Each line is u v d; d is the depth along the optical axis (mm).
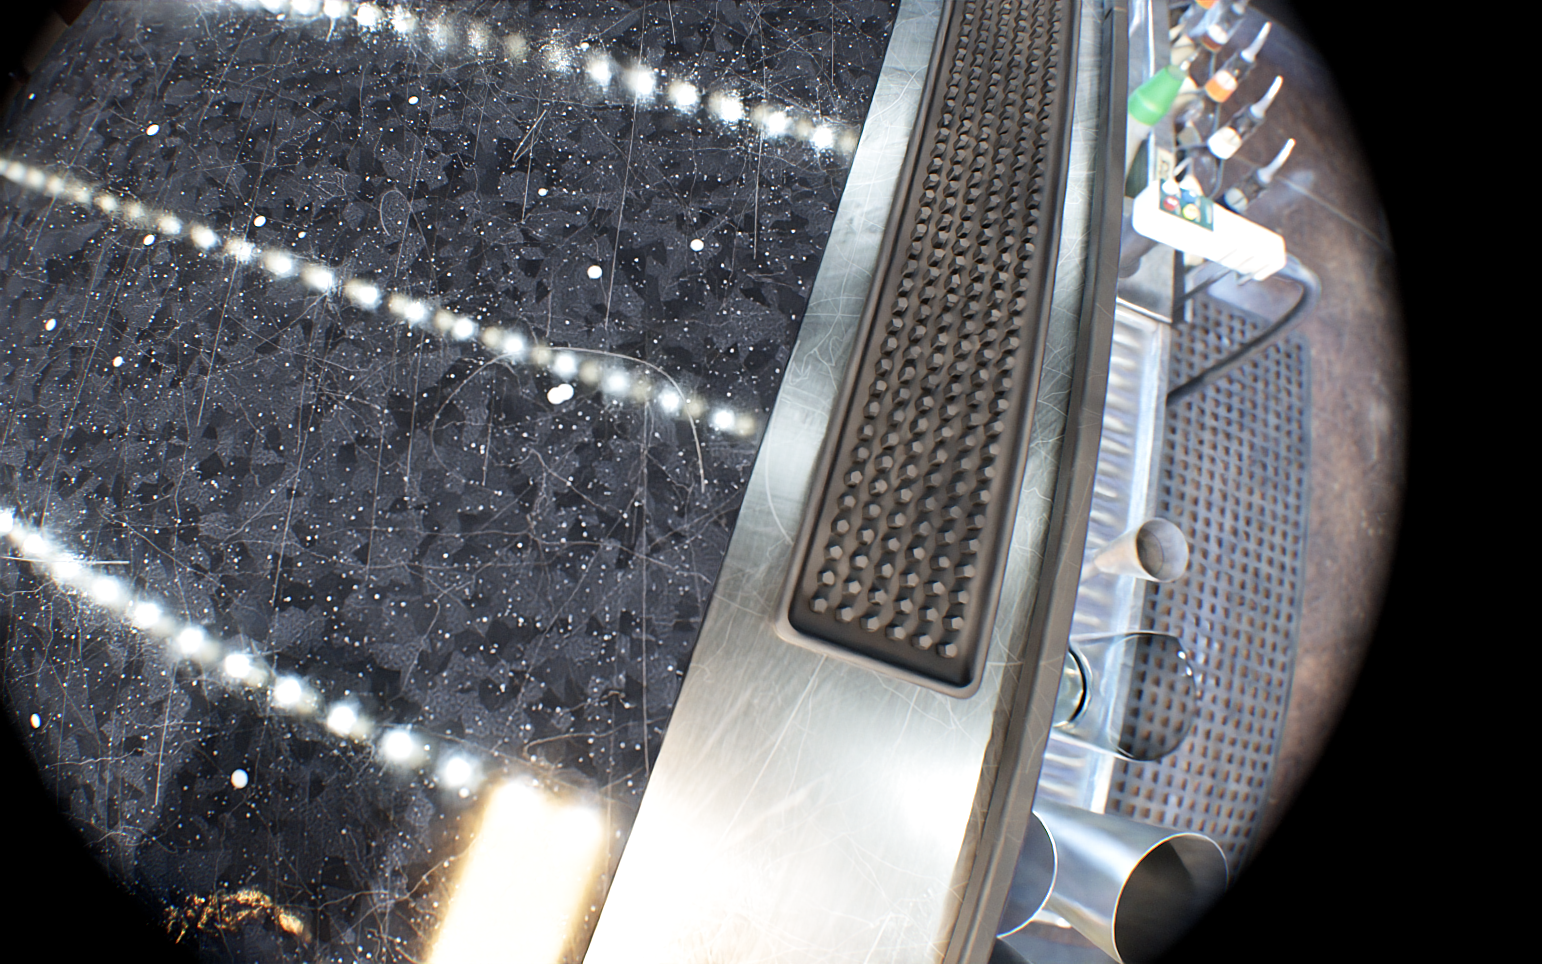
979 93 334
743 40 327
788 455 270
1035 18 349
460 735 220
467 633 231
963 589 250
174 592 231
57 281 274
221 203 289
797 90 317
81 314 269
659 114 310
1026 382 275
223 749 214
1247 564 1292
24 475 243
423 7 332
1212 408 1412
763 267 283
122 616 227
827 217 293
